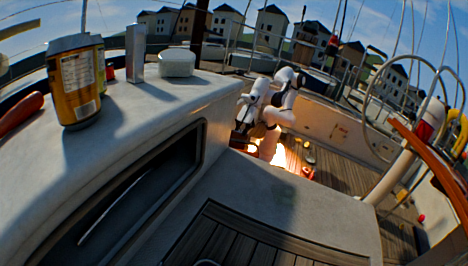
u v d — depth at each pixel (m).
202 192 0.411
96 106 0.149
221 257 0.282
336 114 1.511
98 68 0.178
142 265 0.229
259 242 0.323
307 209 0.417
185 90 0.291
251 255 0.295
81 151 0.117
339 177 1.257
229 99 0.422
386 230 0.798
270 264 0.282
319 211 0.415
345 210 0.426
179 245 0.286
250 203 0.409
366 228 0.368
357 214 0.415
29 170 0.073
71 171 0.098
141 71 0.292
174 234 0.303
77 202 0.113
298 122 1.751
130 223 0.263
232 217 0.367
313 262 0.288
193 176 0.376
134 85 0.285
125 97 0.230
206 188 0.424
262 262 0.284
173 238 0.295
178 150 0.474
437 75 0.289
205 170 0.464
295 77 1.068
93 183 0.132
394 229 0.800
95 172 0.122
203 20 3.928
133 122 0.173
